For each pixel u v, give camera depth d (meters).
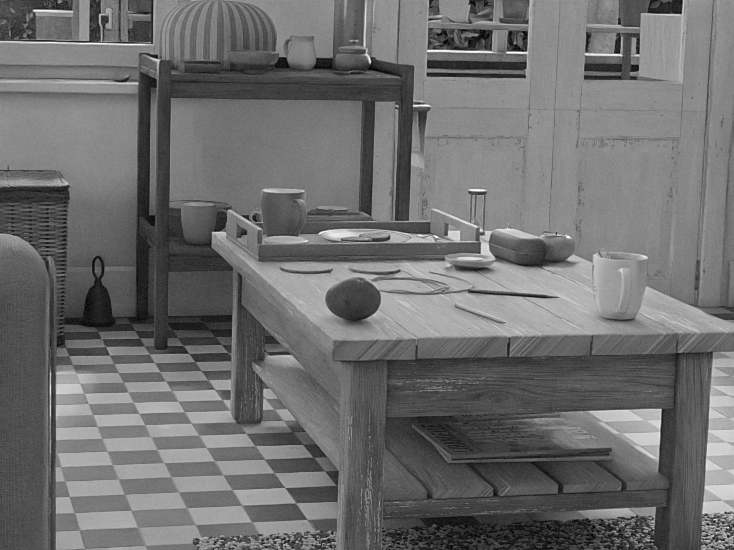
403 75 4.531
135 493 3.247
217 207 4.687
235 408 3.770
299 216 3.627
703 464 2.945
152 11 4.900
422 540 3.006
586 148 5.186
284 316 3.297
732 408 4.058
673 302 3.121
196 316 4.947
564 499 2.905
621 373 2.891
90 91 4.756
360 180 4.968
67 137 4.801
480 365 2.827
